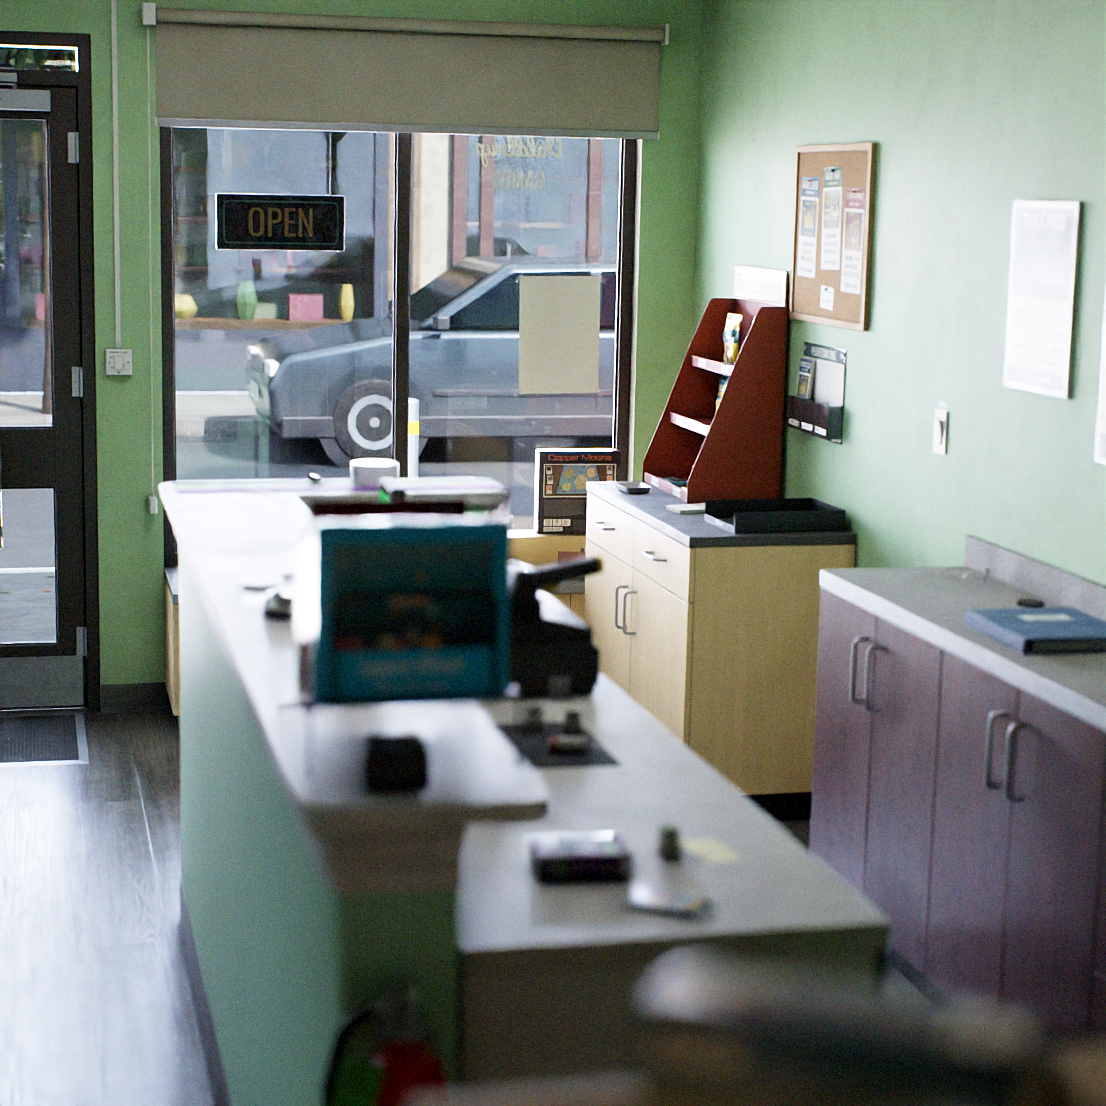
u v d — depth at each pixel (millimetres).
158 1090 4318
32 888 5528
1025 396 5105
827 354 6348
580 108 7370
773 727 6188
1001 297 5220
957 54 5437
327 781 2587
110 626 7325
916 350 5725
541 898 2812
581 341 7647
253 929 3517
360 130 7197
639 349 7608
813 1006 996
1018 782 4278
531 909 2769
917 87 5684
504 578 2630
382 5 7189
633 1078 2701
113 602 7314
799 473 6613
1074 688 4085
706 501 6327
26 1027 4624
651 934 2685
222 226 7217
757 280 6867
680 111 7497
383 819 2486
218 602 3671
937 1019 984
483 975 2629
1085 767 4004
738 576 6083
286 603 3530
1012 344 5138
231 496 4910
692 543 6028
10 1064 4429
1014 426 5165
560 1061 2673
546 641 3913
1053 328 4932
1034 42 5023
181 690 5111
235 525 4497
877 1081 957
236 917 3814
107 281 7127
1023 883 4265
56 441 7201
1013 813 4303
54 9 6941
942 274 5553
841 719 5209
